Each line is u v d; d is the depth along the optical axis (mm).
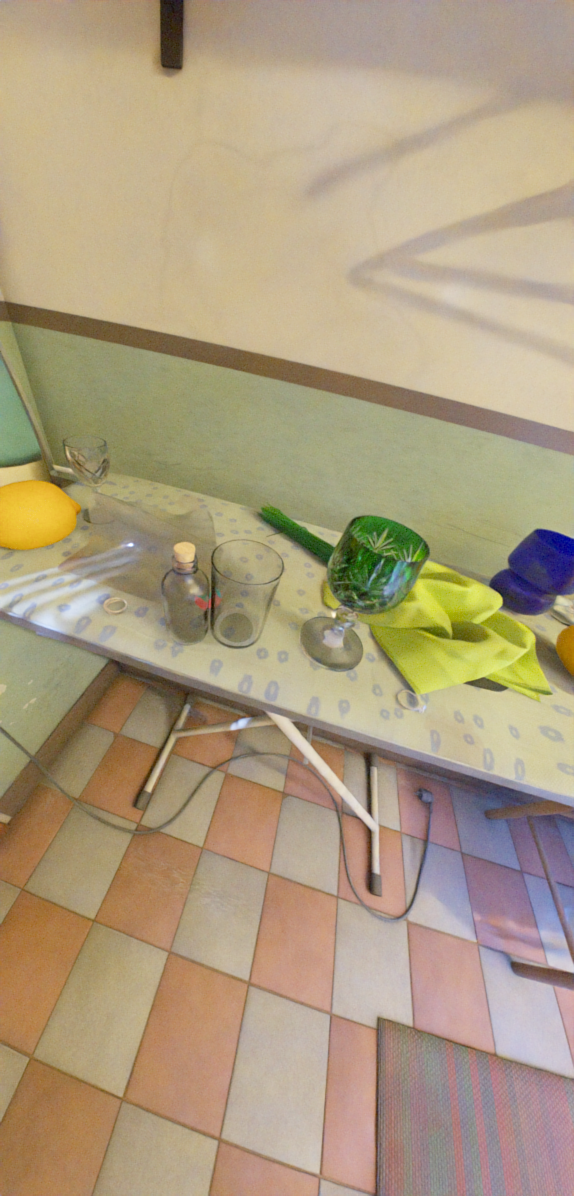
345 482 474
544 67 213
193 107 271
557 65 210
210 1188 449
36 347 456
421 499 461
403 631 307
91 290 391
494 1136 520
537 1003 669
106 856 750
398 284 318
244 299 360
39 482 306
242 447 480
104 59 262
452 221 280
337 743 1074
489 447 394
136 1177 445
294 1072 554
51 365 469
